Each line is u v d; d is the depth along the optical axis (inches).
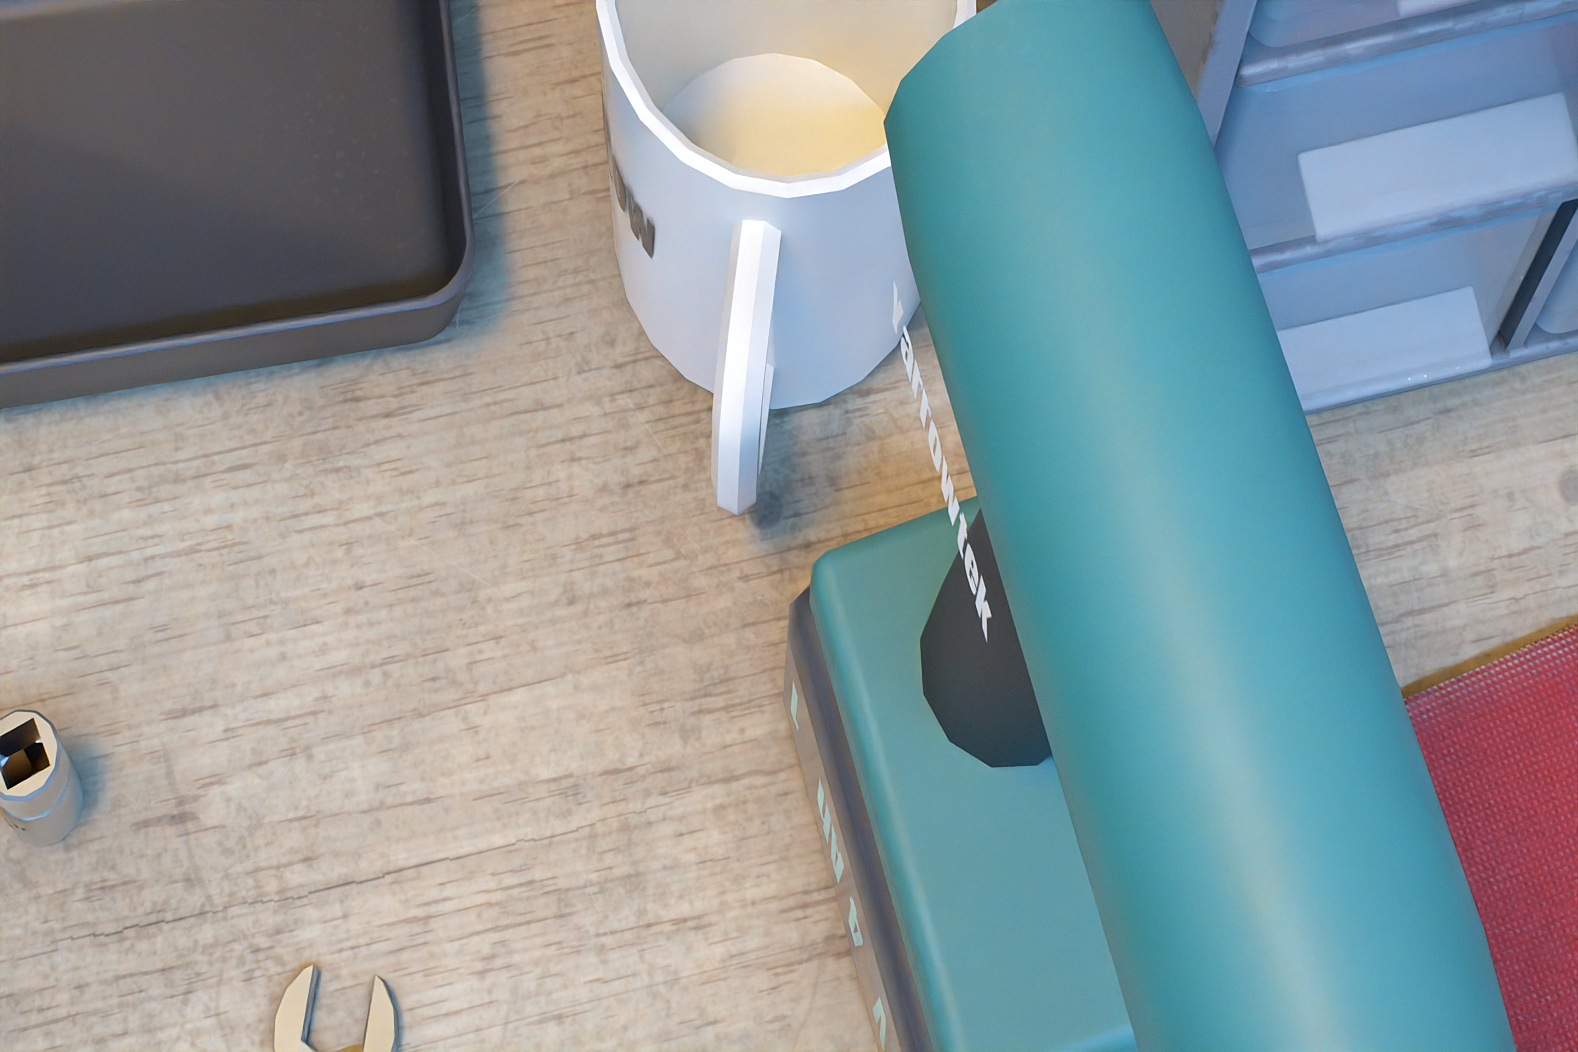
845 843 25.40
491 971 26.68
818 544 27.98
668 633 27.67
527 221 28.84
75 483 27.89
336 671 27.45
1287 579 18.02
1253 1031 17.33
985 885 24.03
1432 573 28.11
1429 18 22.99
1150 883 17.84
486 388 28.32
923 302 19.52
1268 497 18.21
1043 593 18.48
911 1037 24.75
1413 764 18.09
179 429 28.09
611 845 27.06
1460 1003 17.42
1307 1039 17.22
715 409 25.26
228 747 27.20
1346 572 18.43
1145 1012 17.99
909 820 24.16
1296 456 18.51
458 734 27.31
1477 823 27.10
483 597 27.71
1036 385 18.55
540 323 28.53
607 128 26.65
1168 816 17.75
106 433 28.05
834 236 25.51
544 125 29.15
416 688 27.43
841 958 26.83
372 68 29.15
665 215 25.95
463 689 27.44
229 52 29.14
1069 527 18.34
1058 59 19.00
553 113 29.19
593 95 29.26
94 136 28.82
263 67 29.11
